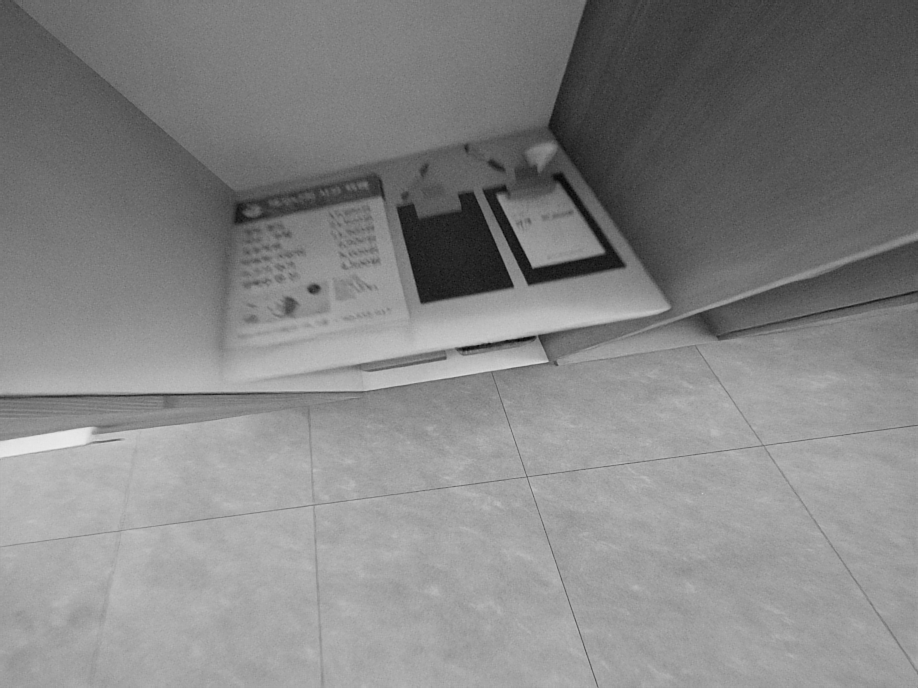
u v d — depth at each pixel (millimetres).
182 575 544
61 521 613
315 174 304
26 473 668
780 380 546
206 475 613
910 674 386
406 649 461
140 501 609
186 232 230
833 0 95
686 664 416
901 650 395
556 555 484
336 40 196
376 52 207
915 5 81
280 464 602
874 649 399
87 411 146
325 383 387
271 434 631
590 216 234
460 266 230
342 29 191
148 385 170
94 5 164
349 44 200
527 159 256
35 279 135
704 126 145
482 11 193
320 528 545
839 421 508
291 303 234
